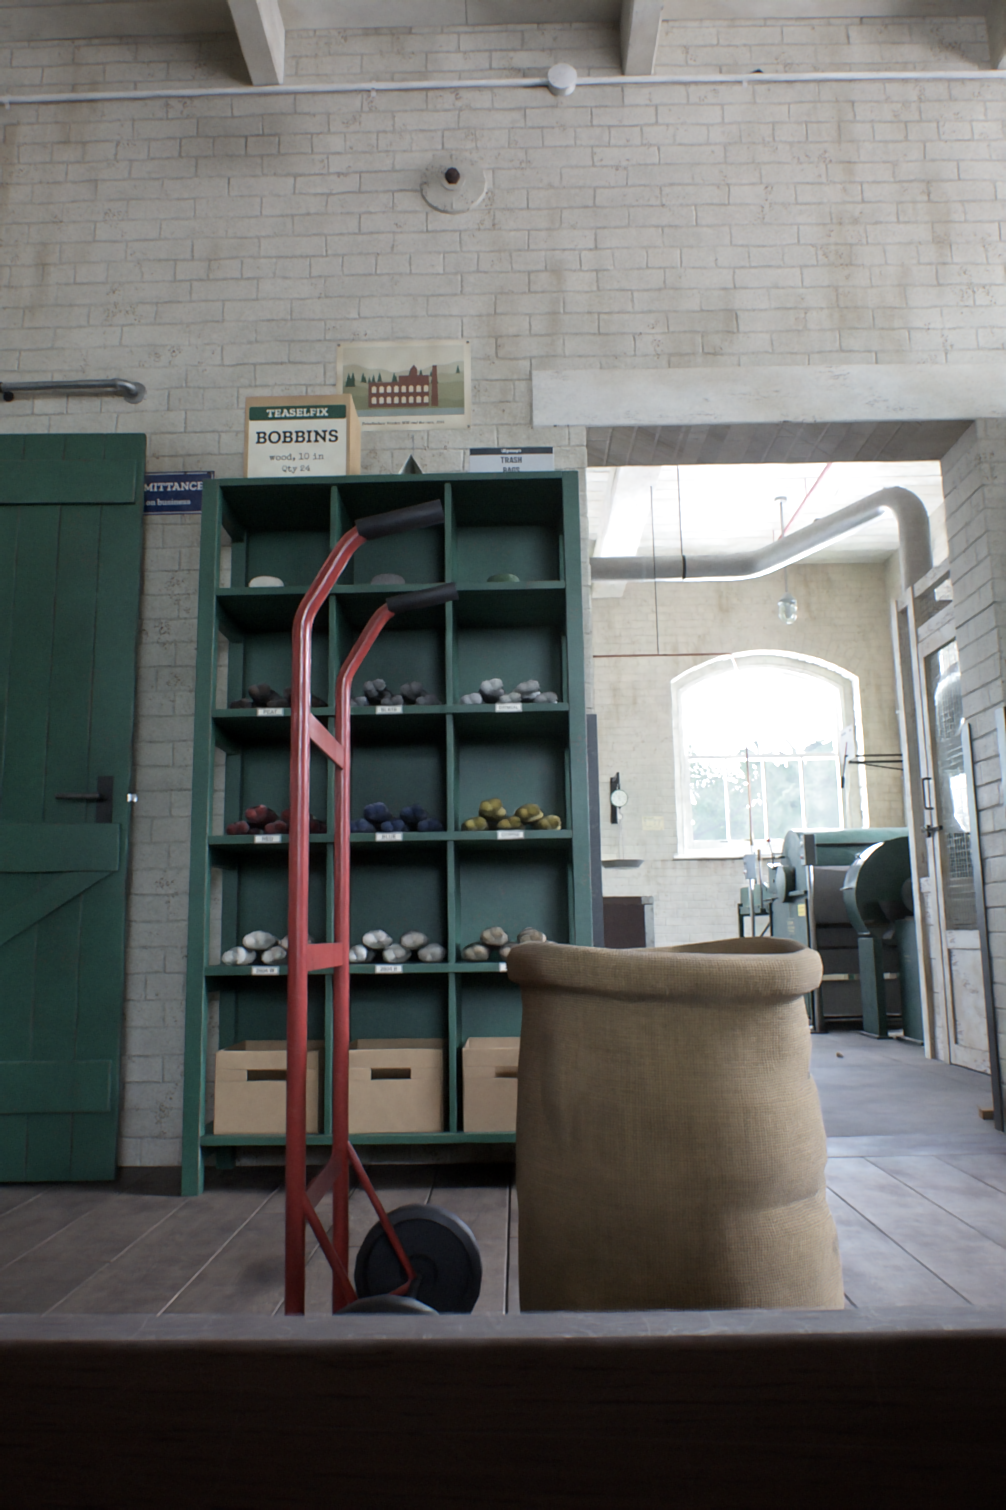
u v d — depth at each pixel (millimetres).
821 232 3442
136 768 3183
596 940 3073
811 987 1363
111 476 3083
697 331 3390
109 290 3447
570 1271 1301
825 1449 263
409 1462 264
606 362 3377
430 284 3431
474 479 2937
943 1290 1854
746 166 3486
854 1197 2519
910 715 5384
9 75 3589
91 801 2943
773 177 3478
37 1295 1904
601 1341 268
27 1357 269
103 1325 282
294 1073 1349
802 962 1331
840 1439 263
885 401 3335
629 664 10447
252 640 3231
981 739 3336
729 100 3528
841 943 6928
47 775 2950
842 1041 6016
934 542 9297
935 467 8398
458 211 3465
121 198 3502
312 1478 263
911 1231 2224
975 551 3350
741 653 10489
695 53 3560
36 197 3508
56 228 3488
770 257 3430
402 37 3588
